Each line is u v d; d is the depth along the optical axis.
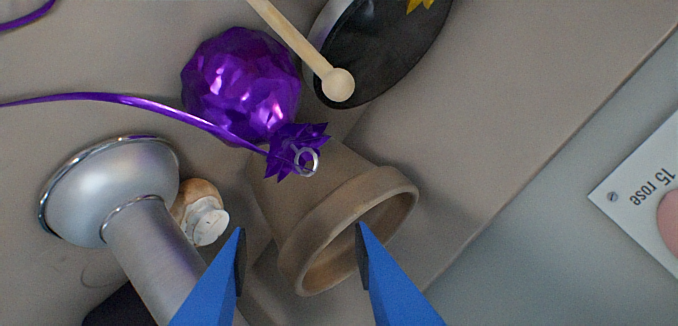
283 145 0.293
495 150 0.429
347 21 0.340
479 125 0.435
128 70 0.290
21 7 0.230
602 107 0.398
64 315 0.423
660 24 0.360
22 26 0.236
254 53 0.302
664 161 0.377
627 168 0.390
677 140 0.371
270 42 0.315
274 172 0.307
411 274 0.479
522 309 0.448
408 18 0.382
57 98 0.271
